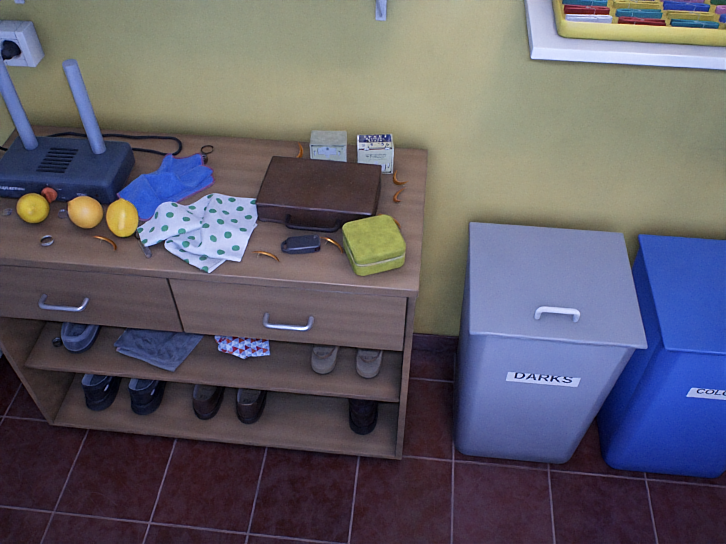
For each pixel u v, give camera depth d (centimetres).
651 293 151.7
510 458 185.8
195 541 172.0
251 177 148.9
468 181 162.4
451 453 188.0
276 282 129.5
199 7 137.4
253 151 155.1
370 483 182.3
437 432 192.4
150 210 140.4
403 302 130.6
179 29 141.5
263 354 170.9
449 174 161.5
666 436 168.3
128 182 148.0
